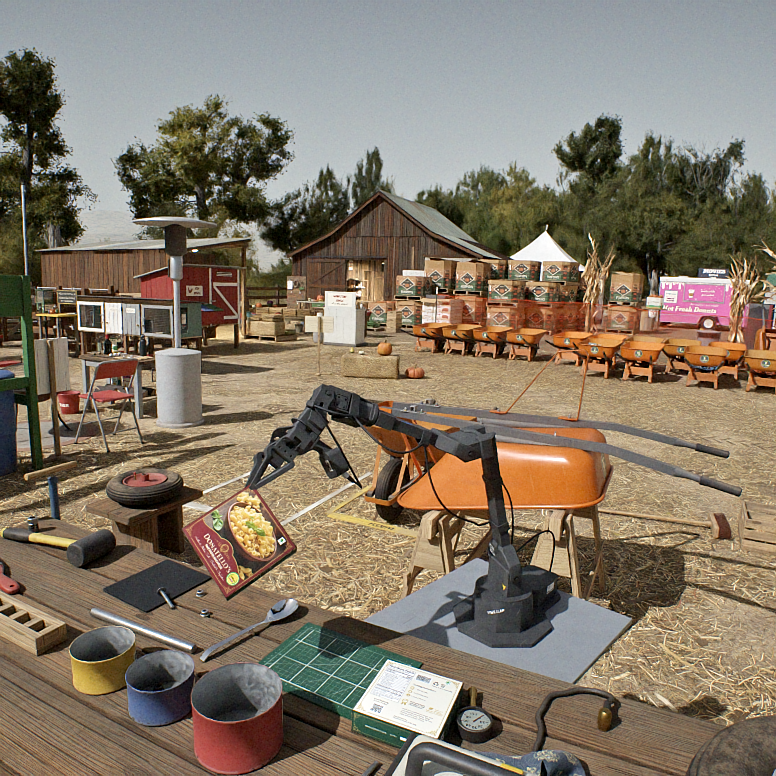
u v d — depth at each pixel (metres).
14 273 27.893
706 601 2.806
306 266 25.555
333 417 1.105
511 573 1.193
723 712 2.028
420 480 2.725
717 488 2.069
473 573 1.478
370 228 23.891
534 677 0.951
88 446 5.085
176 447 5.163
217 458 4.891
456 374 9.951
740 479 4.722
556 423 2.737
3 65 37.266
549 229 47.016
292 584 2.890
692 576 3.062
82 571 1.242
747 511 3.661
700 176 39.913
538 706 0.882
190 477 4.397
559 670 1.098
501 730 0.830
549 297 18.880
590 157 48.479
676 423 6.739
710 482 2.080
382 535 3.500
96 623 1.054
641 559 3.258
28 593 1.140
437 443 1.115
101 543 1.289
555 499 2.310
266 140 45.963
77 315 10.486
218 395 7.540
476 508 2.454
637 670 2.271
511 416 2.802
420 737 0.662
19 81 35.985
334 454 1.014
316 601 2.741
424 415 2.724
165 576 1.233
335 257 24.845
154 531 2.977
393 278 23.790
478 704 0.885
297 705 0.870
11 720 0.799
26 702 0.838
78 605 1.109
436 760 0.576
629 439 5.944
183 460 4.802
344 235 24.469
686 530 3.671
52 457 4.638
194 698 0.777
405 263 23.464
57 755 0.744
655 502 4.162
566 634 1.218
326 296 13.796
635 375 10.564
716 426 6.640
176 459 4.821
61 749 0.755
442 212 45.651
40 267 29.229
